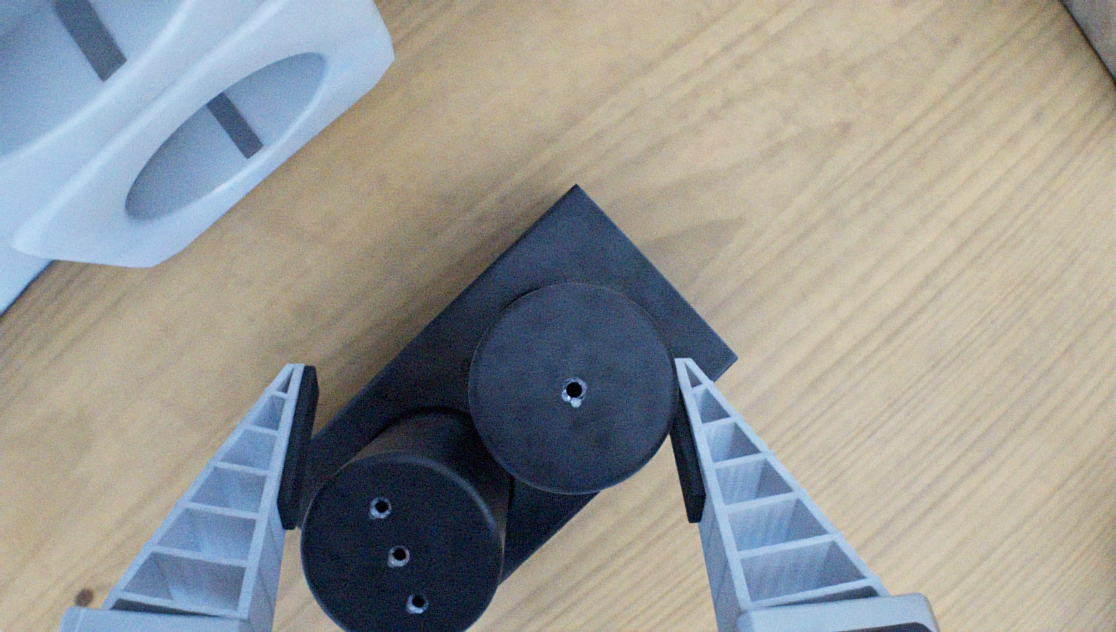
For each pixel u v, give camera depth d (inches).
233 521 5.17
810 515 5.28
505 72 9.26
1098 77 9.38
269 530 5.16
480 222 9.30
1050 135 9.38
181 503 5.19
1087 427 9.47
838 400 9.40
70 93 4.01
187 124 6.51
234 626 4.41
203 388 9.29
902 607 4.57
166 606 4.56
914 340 9.40
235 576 4.90
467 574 5.70
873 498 9.44
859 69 9.33
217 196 6.52
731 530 5.15
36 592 9.30
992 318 9.41
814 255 9.36
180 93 4.64
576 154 9.30
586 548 9.39
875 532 9.44
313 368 6.33
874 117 9.34
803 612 4.57
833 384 9.40
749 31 9.30
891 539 9.45
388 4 9.23
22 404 9.25
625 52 9.28
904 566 9.46
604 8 9.27
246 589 4.70
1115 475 9.49
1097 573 9.52
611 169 9.31
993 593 9.49
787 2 9.30
